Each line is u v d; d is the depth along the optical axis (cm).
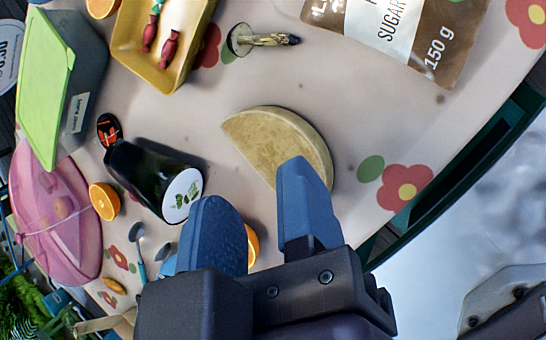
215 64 35.3
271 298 9.6
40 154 45.8
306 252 10.7
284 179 13.6
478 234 44.2
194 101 38.4
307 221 11.7
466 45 23.1
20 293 584.9
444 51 23.7
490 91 24.7
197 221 15.0
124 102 43.8
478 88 25.1
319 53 30.3
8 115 246.5
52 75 36.1
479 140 75.7
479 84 24.9
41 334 277.9
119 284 66.4
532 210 38.9
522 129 36.9
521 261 42.1
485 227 43.3
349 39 28.5
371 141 31.5
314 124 33.3
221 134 38.6
